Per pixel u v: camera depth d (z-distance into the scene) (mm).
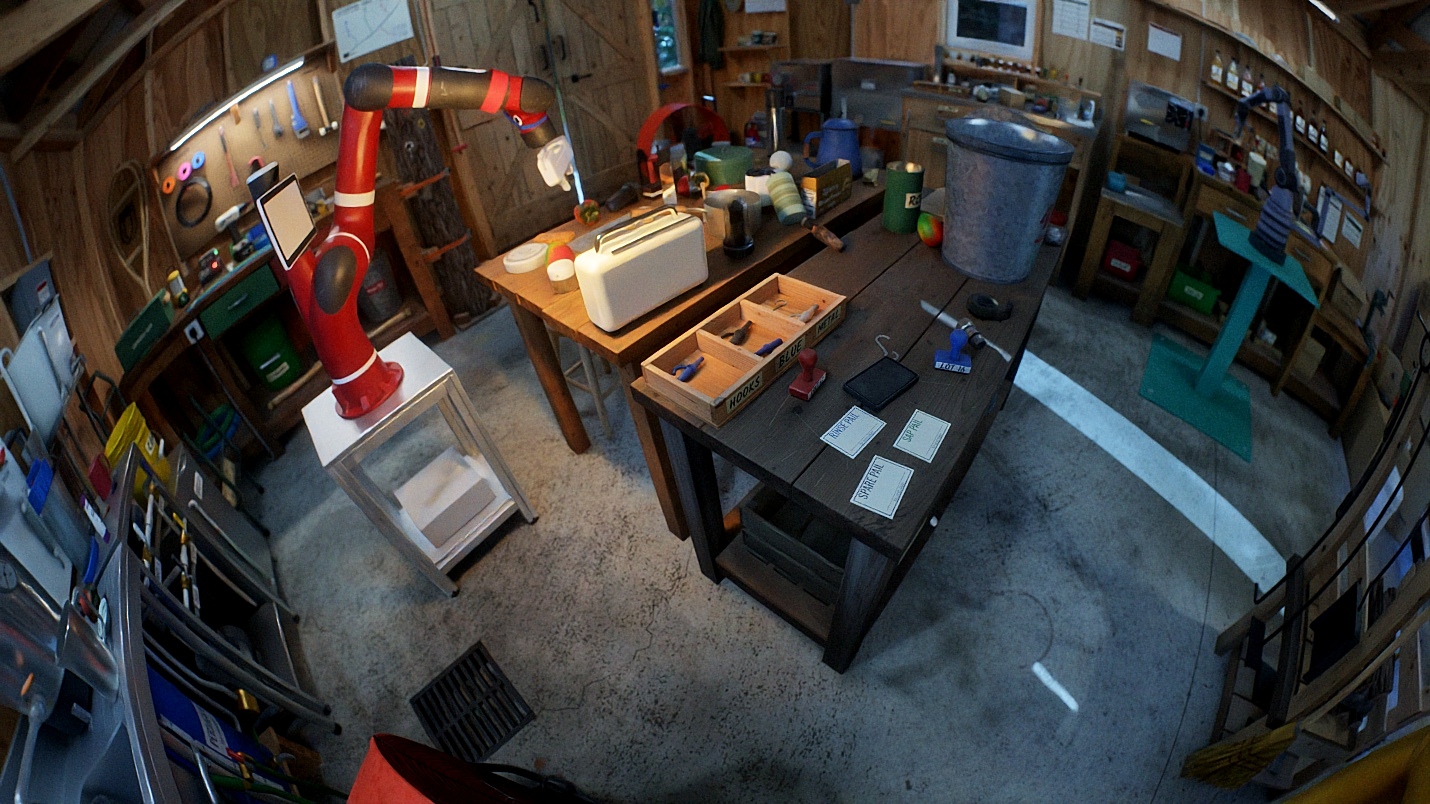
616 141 3390
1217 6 1064
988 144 800
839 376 798
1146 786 654
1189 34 1313
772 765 911
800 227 1190
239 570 914
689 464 918
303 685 959
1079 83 1944
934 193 1395
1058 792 737
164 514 670
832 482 639
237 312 1357
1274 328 1698
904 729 941
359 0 1528
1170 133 1580
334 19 1478
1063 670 969
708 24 3185
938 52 2212
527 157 2887
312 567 1299
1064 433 1567
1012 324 881
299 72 1446
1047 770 788
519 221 3060
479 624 1192
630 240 830
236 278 1299
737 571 1148
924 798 808
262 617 980
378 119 824
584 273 790
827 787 861
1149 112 1604
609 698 1046
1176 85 1571
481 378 2053
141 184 849
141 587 349
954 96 2138
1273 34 817
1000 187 845
